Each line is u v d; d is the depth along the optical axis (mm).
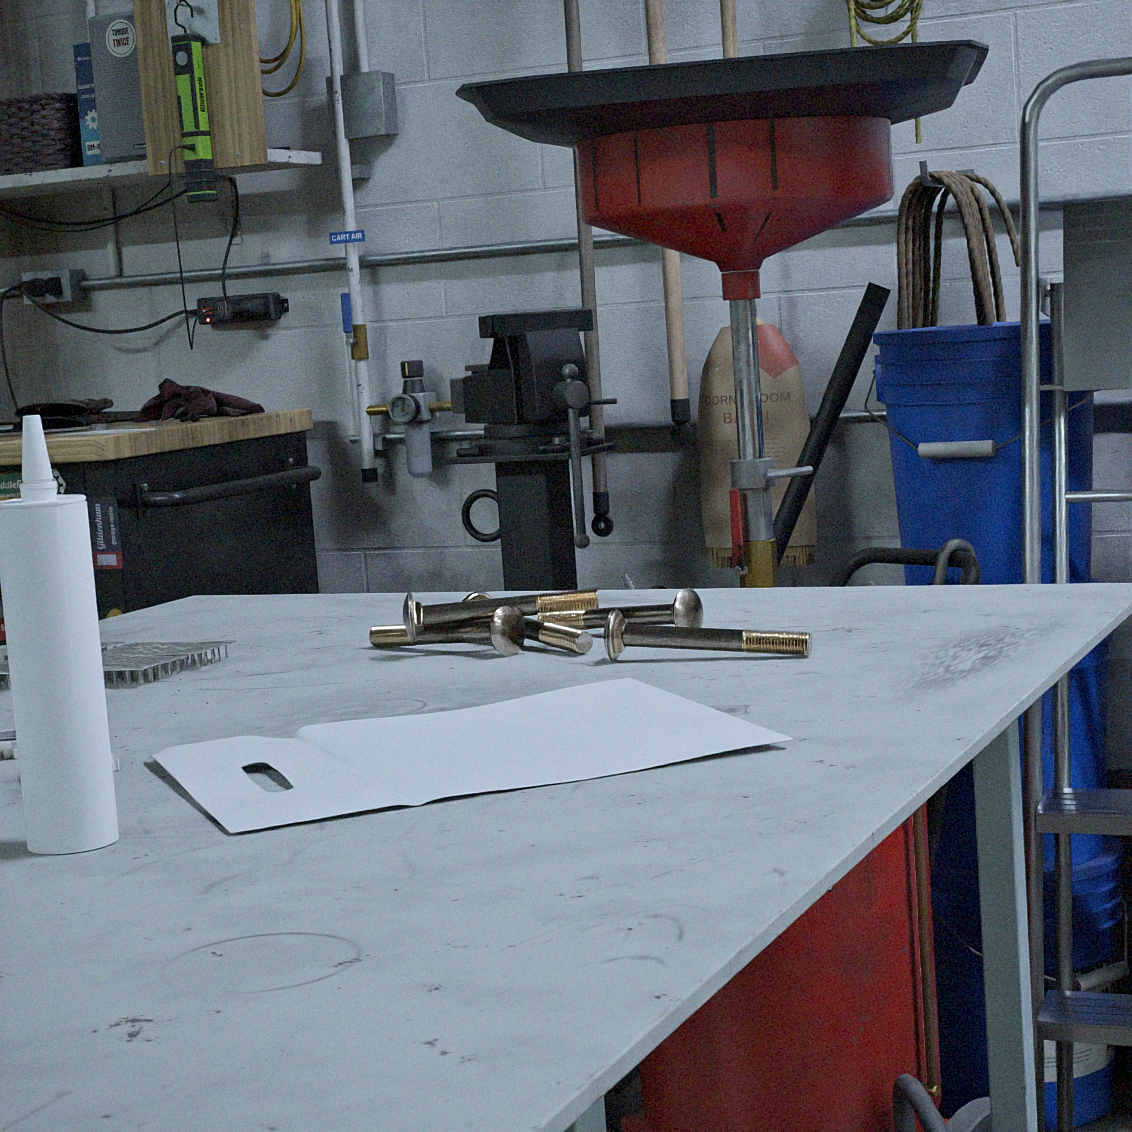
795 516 3144
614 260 3596
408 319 3767
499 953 944
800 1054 2559
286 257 3849
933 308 3342
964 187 3159
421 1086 787
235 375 3925
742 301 2630
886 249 3408
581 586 3700
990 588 1961
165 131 3602
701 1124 2613
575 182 3463
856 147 2490
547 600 1791
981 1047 3064
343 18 3740
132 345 4007
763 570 2661
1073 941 3024
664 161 2463
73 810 1184
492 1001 878
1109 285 2831
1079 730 3002
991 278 3264
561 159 3611
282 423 3717
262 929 1009
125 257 3987
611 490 3654
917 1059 2630
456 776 1297
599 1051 810
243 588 3624
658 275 3568
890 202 3395
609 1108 3271
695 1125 2621
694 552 3608
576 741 1380
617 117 2417
